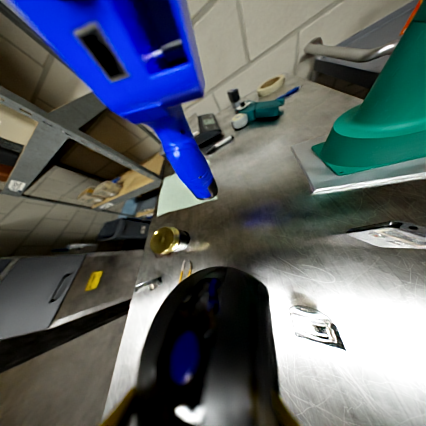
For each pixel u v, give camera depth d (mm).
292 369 146
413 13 321
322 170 232
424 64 101
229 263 241
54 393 648
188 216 364
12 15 349
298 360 147
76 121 399
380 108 138
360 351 131
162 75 57
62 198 1435
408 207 165
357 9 397
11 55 435
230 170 376
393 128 146
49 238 1250
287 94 425
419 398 107
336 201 207
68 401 673
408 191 173
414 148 158
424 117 133
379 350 126
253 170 331
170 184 513
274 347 88
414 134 137
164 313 69
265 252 220
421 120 135
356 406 118
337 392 126
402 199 172
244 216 276
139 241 1847
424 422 102
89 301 836
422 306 127
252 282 85
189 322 58
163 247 258
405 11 389
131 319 284
